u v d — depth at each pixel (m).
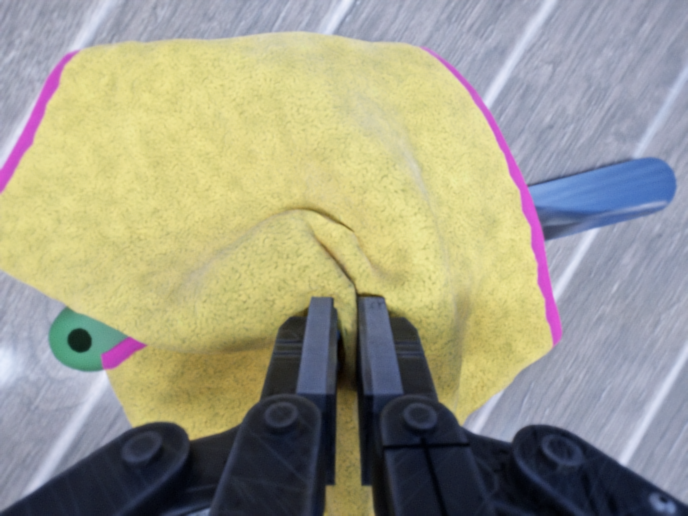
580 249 0.165
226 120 0.125
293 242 0.099
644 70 0.166
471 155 0.142
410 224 0.107
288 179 0.127
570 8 0.161
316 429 0.060
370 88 0.129
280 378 0.078
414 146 0.133
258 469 0.054
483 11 0.156
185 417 0.132
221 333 0.101
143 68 0.126
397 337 0.091
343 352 0.092
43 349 0.140
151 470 0.053
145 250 0.130
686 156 0.170
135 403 0.126
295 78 0.118
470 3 0.155
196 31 0.142
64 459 0.142
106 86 0.129
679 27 0.168
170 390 0.128
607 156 0.165
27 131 0.133
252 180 0.133
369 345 0.081
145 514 0.051
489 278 0.154
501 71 0.158
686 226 0.172
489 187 0.146
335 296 0.099
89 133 0.133
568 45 0.161
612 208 0.155
